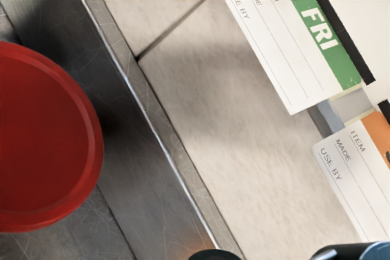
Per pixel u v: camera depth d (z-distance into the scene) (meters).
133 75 0.436
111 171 0.471
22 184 0.355
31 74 0.389
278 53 0.214
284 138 0.381
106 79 0.444
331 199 0.371
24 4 0.484
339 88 0.228
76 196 0.369
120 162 0.461
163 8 0.417
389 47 0.230
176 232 0.442
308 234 0.390
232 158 0.414
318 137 0.365
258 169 0.402
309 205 0.383
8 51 0.383
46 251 0.443
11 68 0.382
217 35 0.393
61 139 0.382
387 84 0.235
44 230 0.448
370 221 0.207
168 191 0.435
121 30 0.450
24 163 0.361
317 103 0.228
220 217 0.430
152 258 0.469
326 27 0.239
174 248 0.448
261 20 0.216
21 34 0.498
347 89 0.234
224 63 0.395
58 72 0.398
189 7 0.402
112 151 0.464
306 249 0.395
